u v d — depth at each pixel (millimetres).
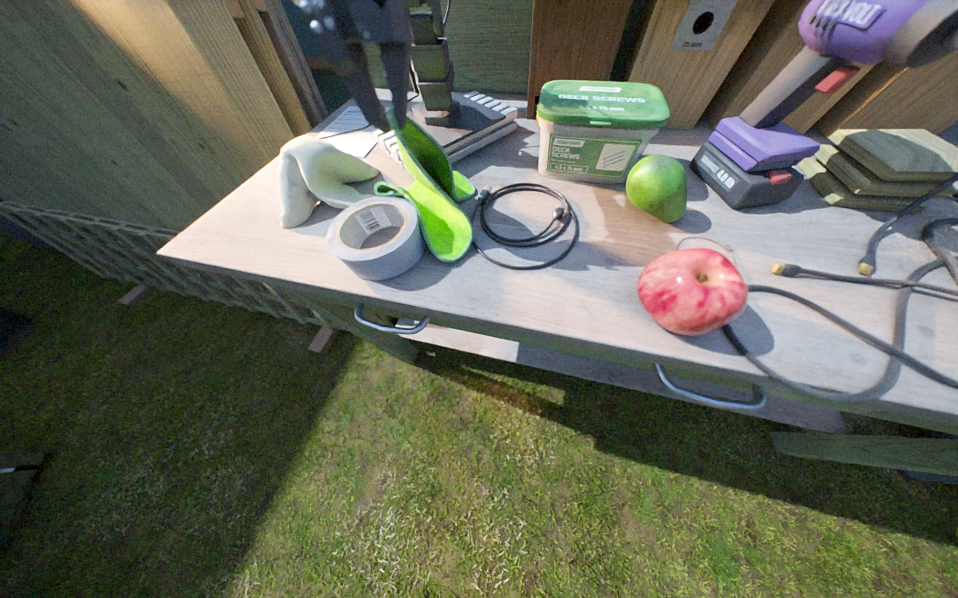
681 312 211
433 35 318
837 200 331
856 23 215
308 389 1012
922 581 673
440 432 916
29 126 705
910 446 566
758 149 301
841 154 339
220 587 718
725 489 796
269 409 985
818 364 227
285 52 498
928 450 541
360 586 711
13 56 549
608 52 407
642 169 293
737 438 870
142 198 823
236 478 864
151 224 927
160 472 881
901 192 306
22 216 1034
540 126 453
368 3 165
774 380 229
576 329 255
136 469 891
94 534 797
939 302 255
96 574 747
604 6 364
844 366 225
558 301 274
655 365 325
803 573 691
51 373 1090
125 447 928
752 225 326
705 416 908
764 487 793
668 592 679
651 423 905
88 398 1031
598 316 262
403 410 963
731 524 751
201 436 941
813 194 354
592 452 864
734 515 761
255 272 316
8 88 623
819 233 313
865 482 788
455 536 759
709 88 412
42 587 730
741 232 320
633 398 952
